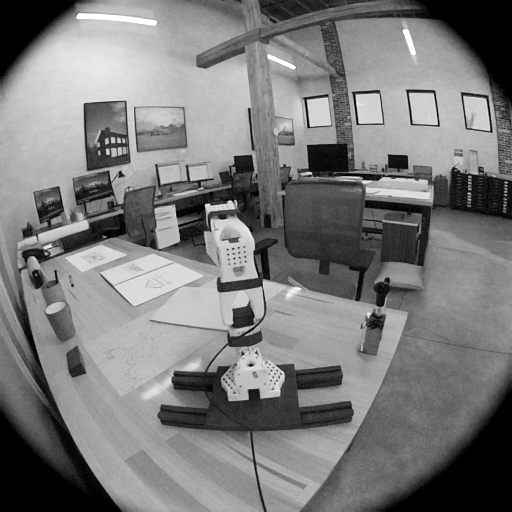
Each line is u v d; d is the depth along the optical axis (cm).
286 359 53.4
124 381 47.7
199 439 34.7
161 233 373.7
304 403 41.0
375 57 561.6
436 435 75.5
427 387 106.6
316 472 26.8
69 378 46.2
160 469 28.1
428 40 431.6
